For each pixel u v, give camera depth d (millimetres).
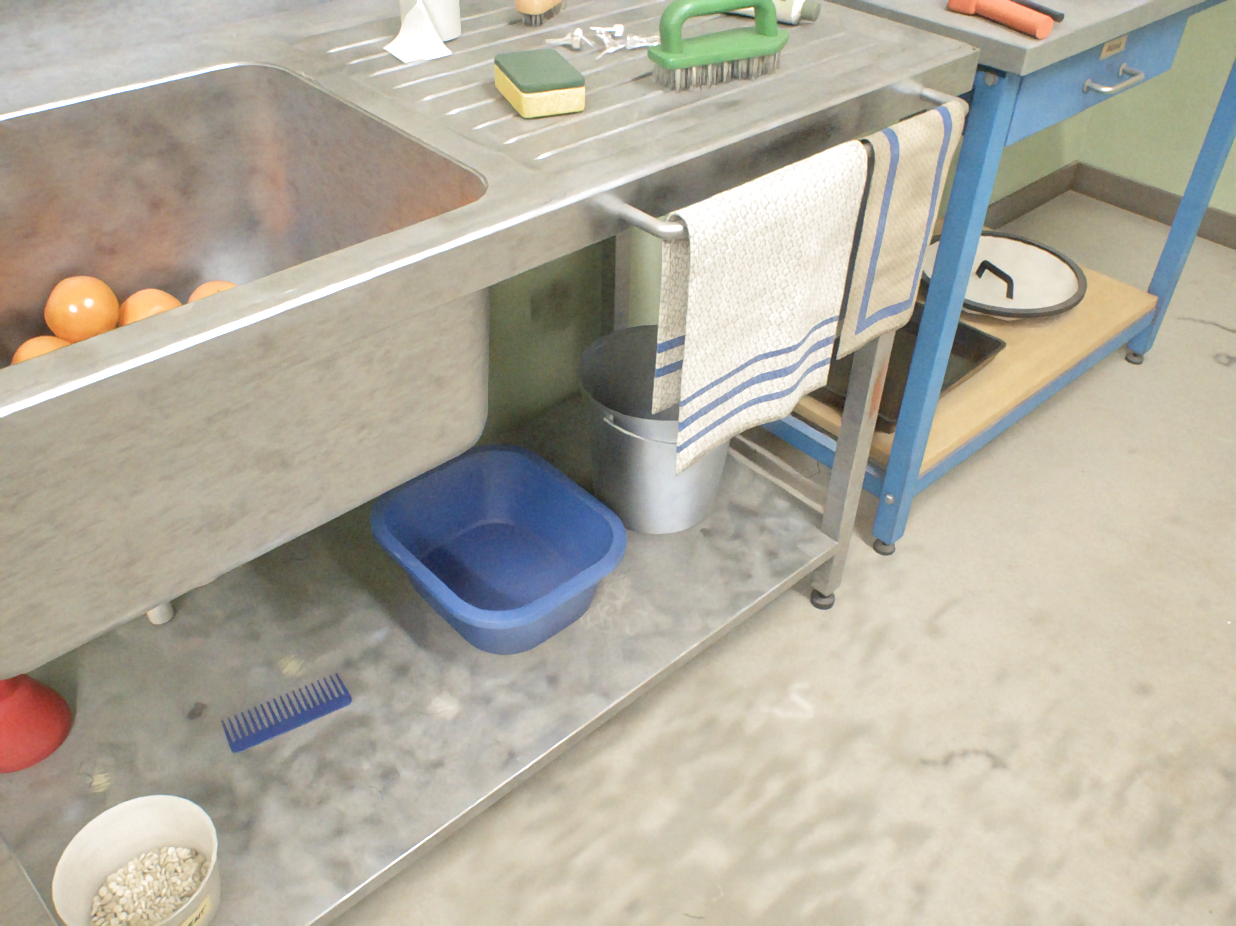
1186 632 1722
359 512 1678
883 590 1782
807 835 1427
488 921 1326
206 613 1507
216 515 851
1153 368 2317
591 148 972
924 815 1454
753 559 1613
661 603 1539
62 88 1044
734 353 1020
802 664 1655
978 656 1675
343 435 899
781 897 1358
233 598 1530
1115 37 1396
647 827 1432
